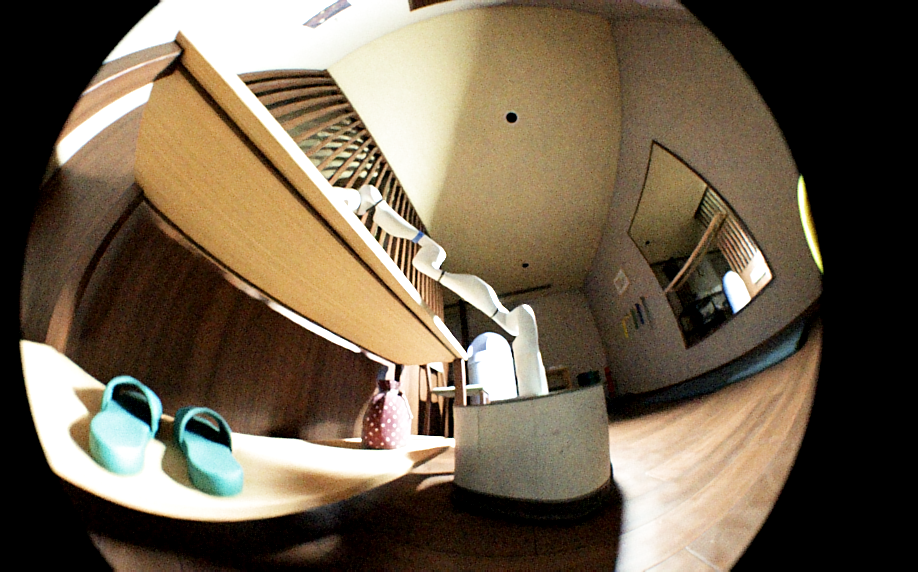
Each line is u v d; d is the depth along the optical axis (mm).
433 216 2298
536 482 272
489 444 395
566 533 144
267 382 448
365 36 464
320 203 237
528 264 2980
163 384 167
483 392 1175
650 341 1393
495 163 1630
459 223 2376
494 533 216
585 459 236
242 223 241
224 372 333
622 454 361
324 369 668
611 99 590
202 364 280
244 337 411
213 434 162
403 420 558
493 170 1704
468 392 1257
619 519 101
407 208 1976
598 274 2593
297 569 78
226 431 171
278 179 185
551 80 719
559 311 3442
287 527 171
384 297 457
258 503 88
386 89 1011
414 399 1279
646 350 1474
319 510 274
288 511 109
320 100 742
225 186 172
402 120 1291
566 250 2590
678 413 351
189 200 161
